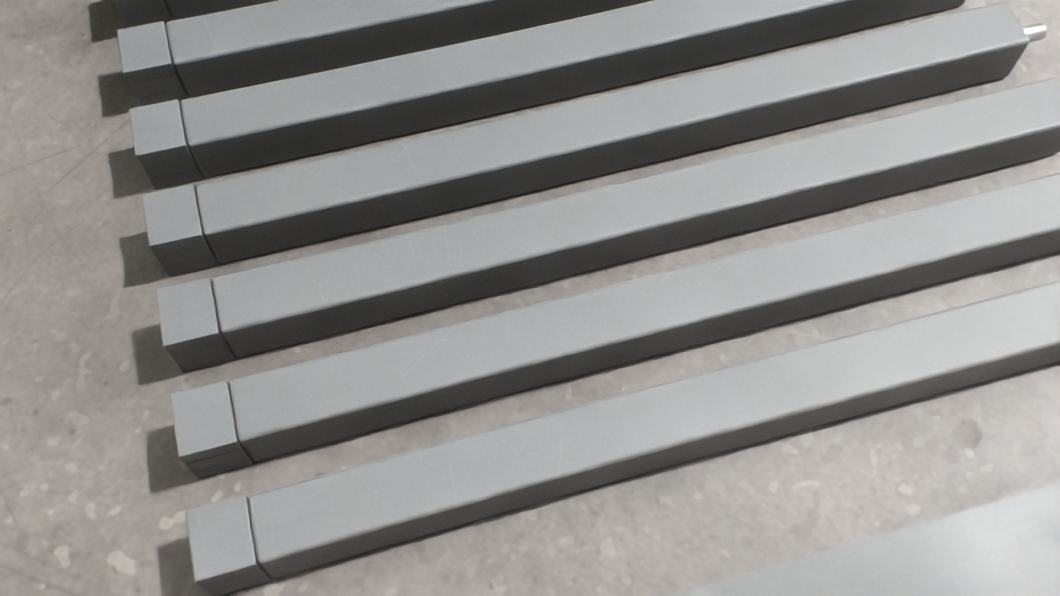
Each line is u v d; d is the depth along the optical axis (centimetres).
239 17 45.8
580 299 39.2
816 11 46.5
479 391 38.8
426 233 40.6
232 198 41.3
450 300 41.4
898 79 44.9
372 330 41.4
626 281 39.7
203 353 39.6
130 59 44.6
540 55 44.9
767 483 38.4
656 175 42.0
